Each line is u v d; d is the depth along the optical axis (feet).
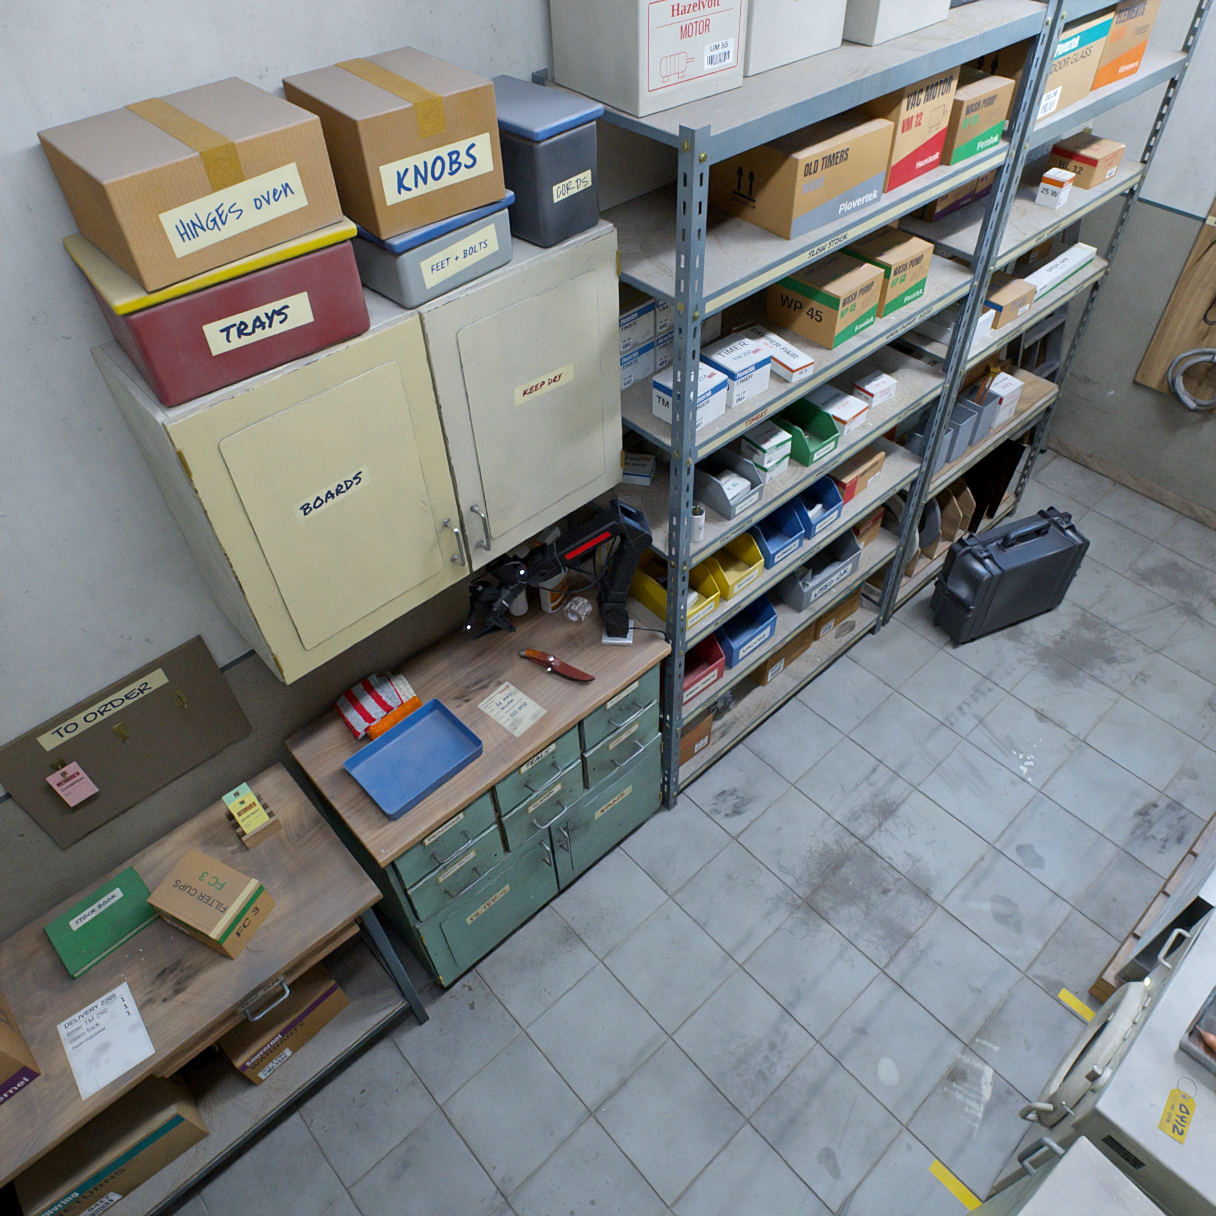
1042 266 10.483
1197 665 11.445
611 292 5.821
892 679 11.412
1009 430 11.267
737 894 9.518
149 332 4.036
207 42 4.347
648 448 8.267
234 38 4.418
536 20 5.488
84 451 5.017
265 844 6.925
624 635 7.920
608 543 8.523
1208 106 10.528
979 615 11.328
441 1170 7.829
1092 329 12.984
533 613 8.243
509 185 5.226
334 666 7.356
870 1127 7.984
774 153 5.941
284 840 6.946
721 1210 7.582
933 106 6.537
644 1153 7.889
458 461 5.699
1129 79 8.398
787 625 9.898
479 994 8.867
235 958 6.311
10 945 6.405
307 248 4.244
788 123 5.376
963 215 8.942
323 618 5.614
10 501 4.880
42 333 4.544
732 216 6.504
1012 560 10.946
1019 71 7.427
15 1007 6.104
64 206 4.307
